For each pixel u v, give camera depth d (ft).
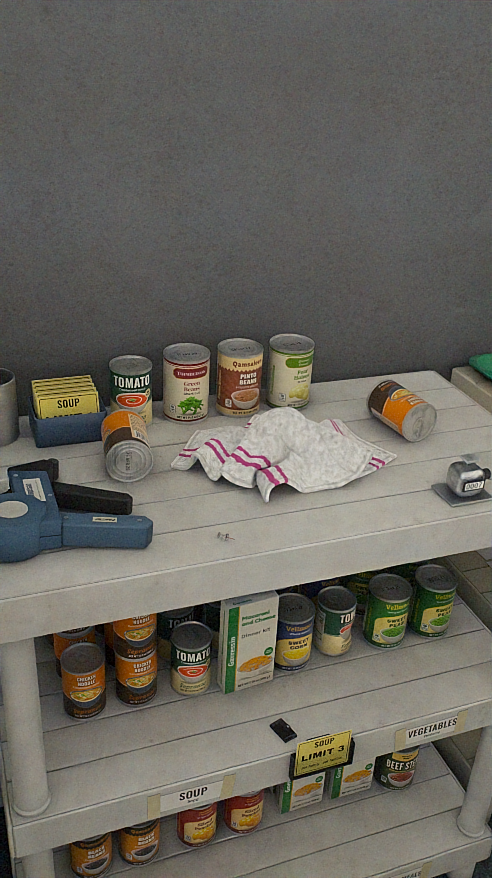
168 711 4.403
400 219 4.811
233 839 5.196
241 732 4.306
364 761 5.412
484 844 5.306
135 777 4.033
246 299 4.706
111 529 3.428
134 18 3.842
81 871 4.879
